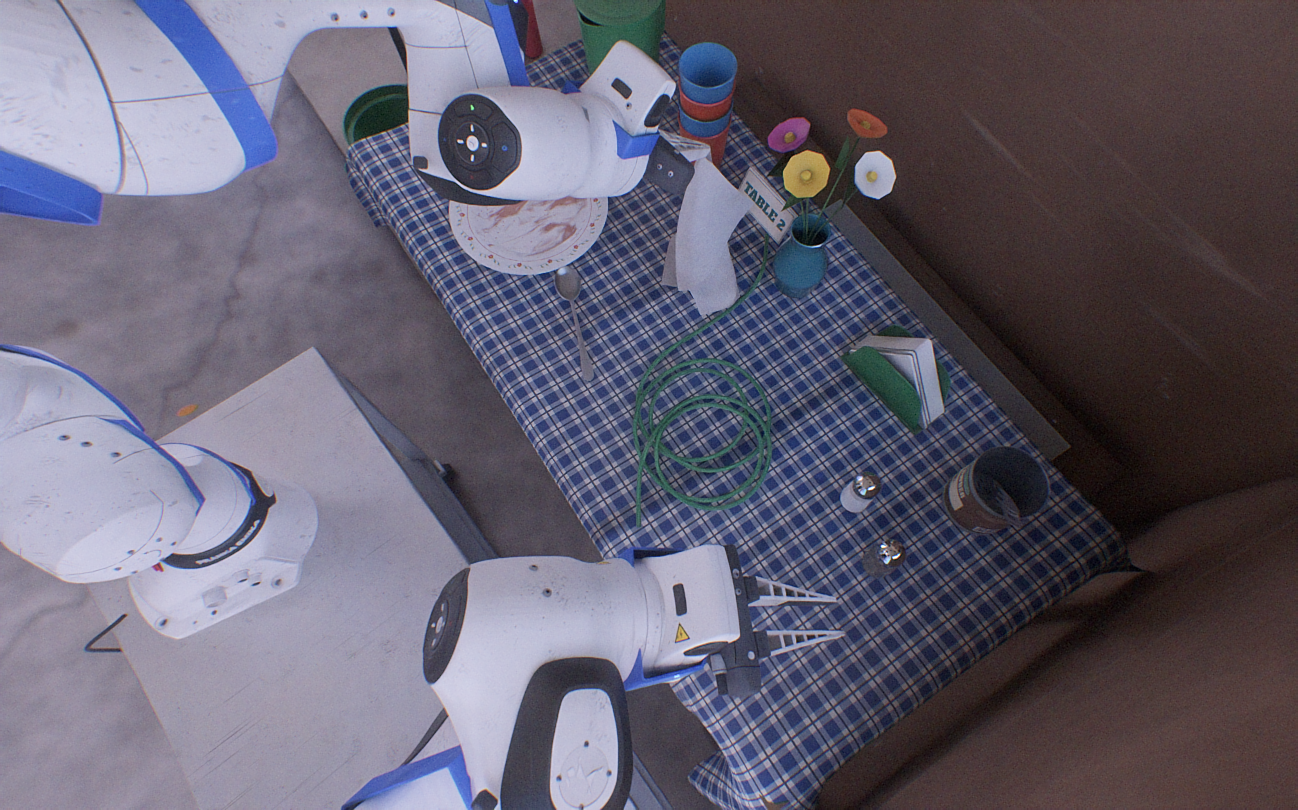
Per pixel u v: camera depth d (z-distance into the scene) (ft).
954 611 3.052
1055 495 3.231
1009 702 2.976
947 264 4.904
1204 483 4.113
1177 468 4.202
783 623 3.053
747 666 1.860
